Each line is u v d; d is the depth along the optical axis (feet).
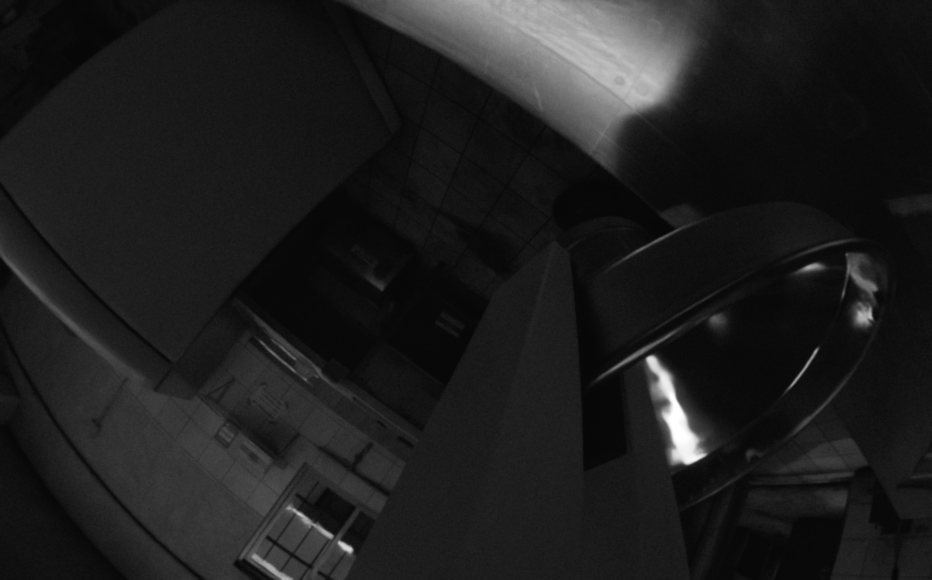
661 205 0.511
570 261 0.196
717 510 6.748
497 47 0.454
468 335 7.264
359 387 5.590
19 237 1.567
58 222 1.846
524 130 3.688
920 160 0.205
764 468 5.919
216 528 5.667
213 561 5.379
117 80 1.920
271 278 6.766
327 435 7.054
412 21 0.478
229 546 5.622
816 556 5.369
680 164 0.443
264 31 2.801
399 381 5.811
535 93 0.485
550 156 3.776
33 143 1.486
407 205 5.980
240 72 2.784
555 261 0.182
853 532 3.437
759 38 0.261
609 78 0.408
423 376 5.947
